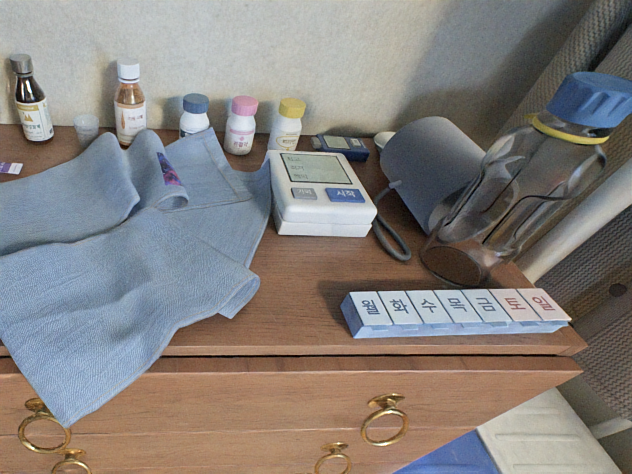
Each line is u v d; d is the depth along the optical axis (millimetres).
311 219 462
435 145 477
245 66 584
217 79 597
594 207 429
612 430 1027
